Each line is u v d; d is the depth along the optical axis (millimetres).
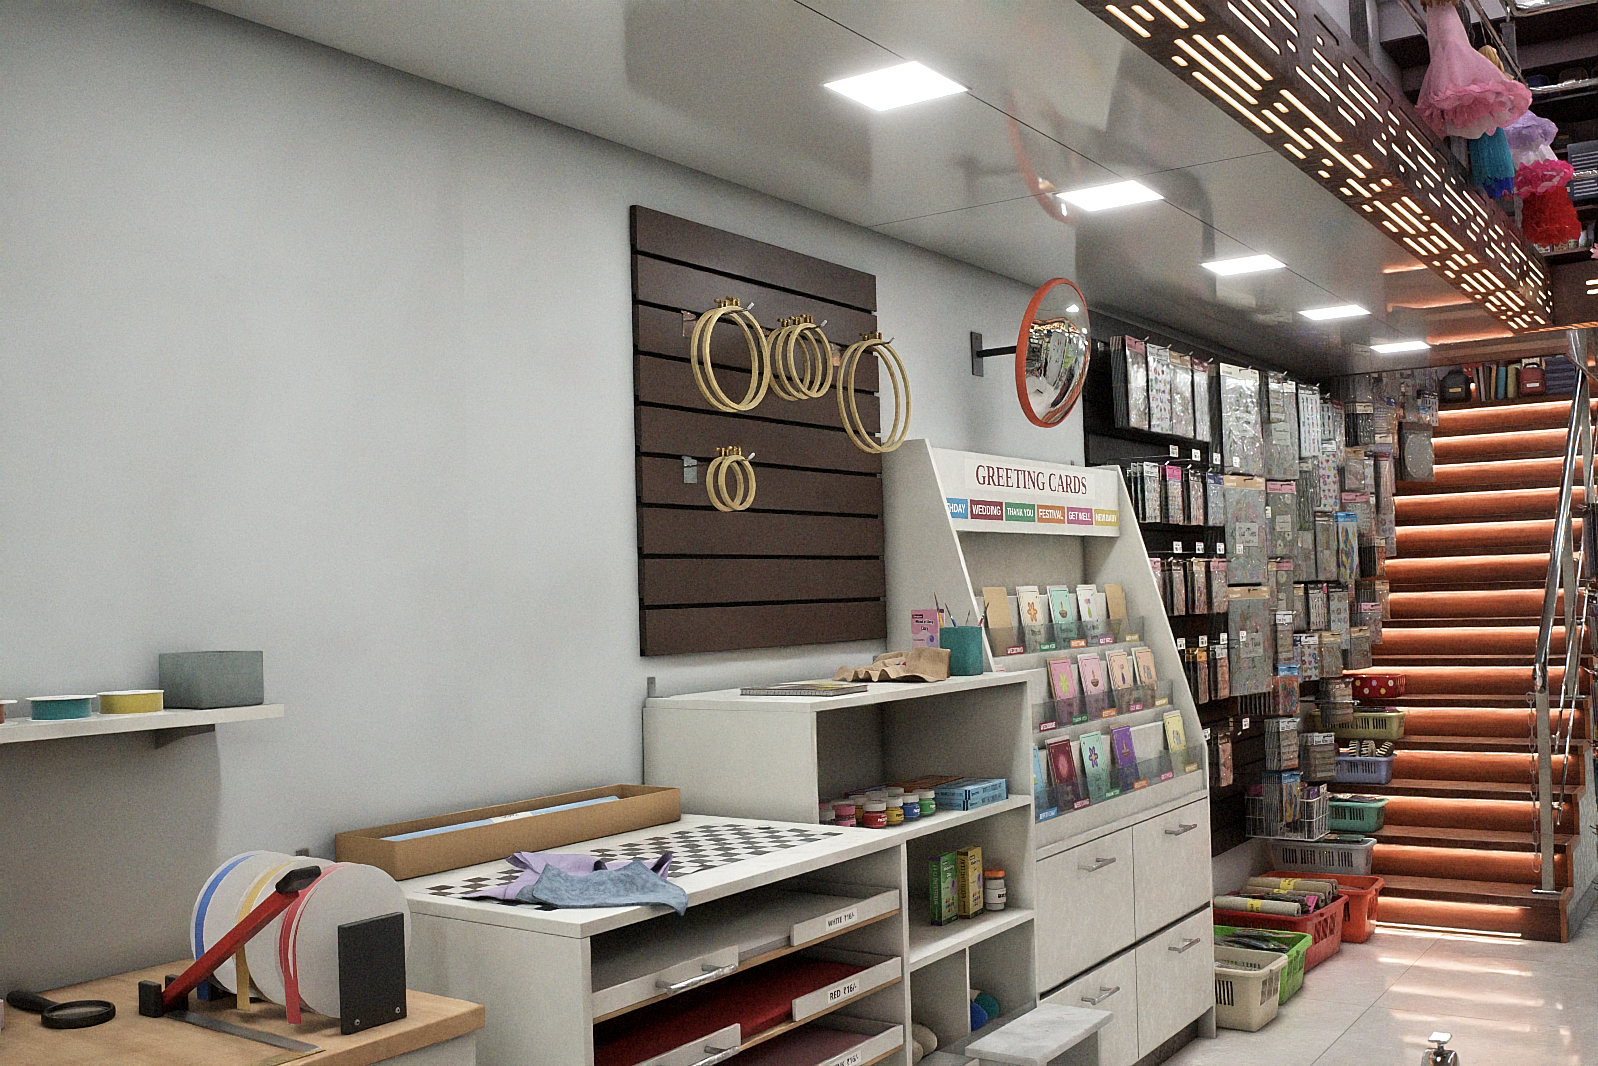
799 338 3257
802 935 2269
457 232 2561
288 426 2260
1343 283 4488
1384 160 3199
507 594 2621
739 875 2165
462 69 2478
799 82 2598
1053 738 3693
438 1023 1746
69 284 1977
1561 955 5101
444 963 2012
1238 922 5169
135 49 2069
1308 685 6494
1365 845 5688
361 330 2382
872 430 3610
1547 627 5518
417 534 2460
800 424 3388
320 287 2320
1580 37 8187
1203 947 4296
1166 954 4060
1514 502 7355
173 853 2067
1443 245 3994
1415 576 7222
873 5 2260
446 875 2220
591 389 2824
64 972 1925
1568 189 9130
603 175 2878
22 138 1929
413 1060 1737
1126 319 5009
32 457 1926
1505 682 6387
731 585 3124
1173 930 4109
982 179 3253
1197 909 4382
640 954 2166
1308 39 2745
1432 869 5745
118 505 2024
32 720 1819
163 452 2084
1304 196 3453
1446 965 5047
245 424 2197
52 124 1964
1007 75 2589
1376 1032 4332
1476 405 8033
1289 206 3544
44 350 1945
